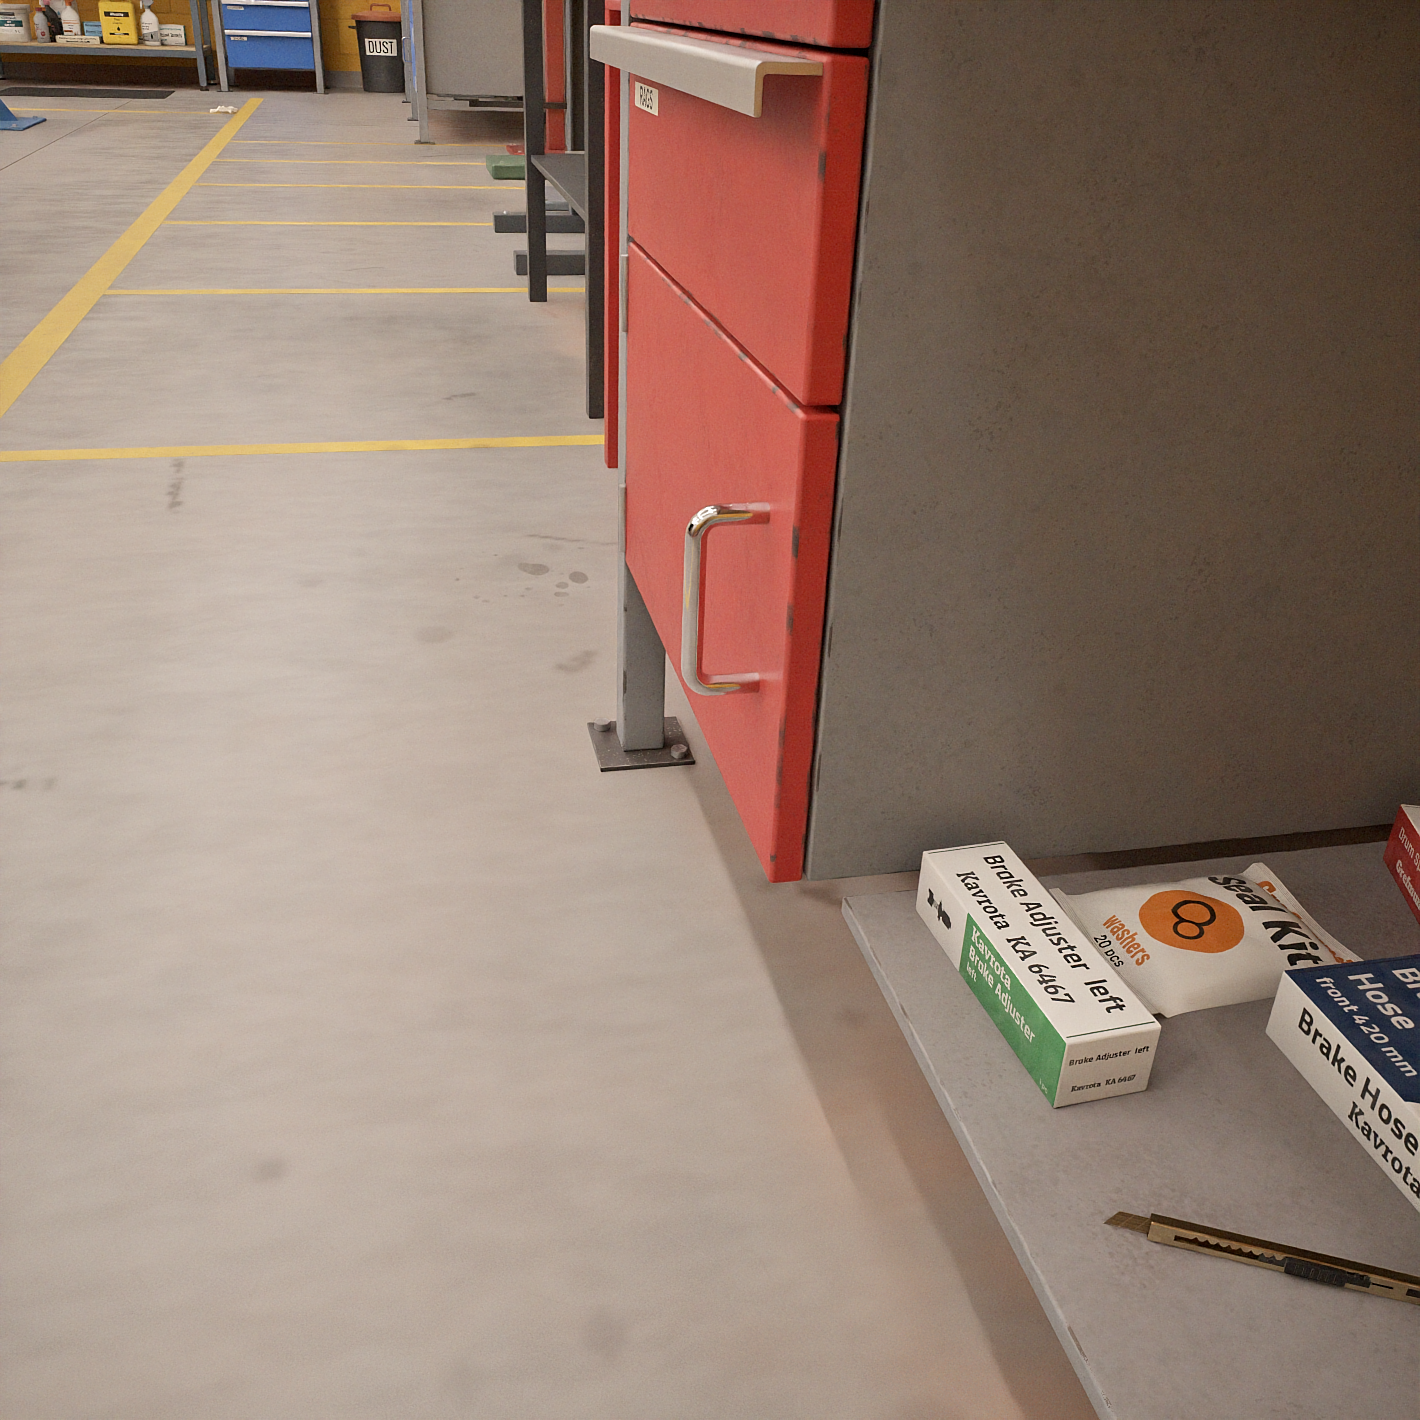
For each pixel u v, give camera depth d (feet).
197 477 6.440
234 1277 2.504
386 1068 2.998
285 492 6.300
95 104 23.524
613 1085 2.977
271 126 21.280
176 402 7.541
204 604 5.154
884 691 2.382
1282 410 2.295
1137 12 1.942
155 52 26.492
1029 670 2.429
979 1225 2.674
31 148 17.612
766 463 2.342
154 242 11.911
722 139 2.484
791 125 2.066
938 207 2.010
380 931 3.427
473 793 4.026
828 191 1.968
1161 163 2.052
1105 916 2.484
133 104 23.795
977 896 2.344
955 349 2.118
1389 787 2.753
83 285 10.197
